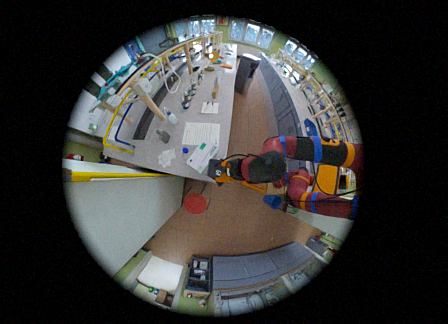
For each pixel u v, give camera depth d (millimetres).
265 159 169
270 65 923
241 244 1323
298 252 782
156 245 1246
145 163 573
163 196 707
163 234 1300
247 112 1601
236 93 1660
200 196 912
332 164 94
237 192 1436
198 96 644
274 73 932
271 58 989
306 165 614
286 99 861
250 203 1421
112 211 179
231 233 1353
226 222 1377
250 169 207
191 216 1373
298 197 273
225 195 1427
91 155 810
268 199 1256
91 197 93
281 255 924
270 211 1410
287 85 768
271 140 224
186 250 1275
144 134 699
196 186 1429
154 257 1177
